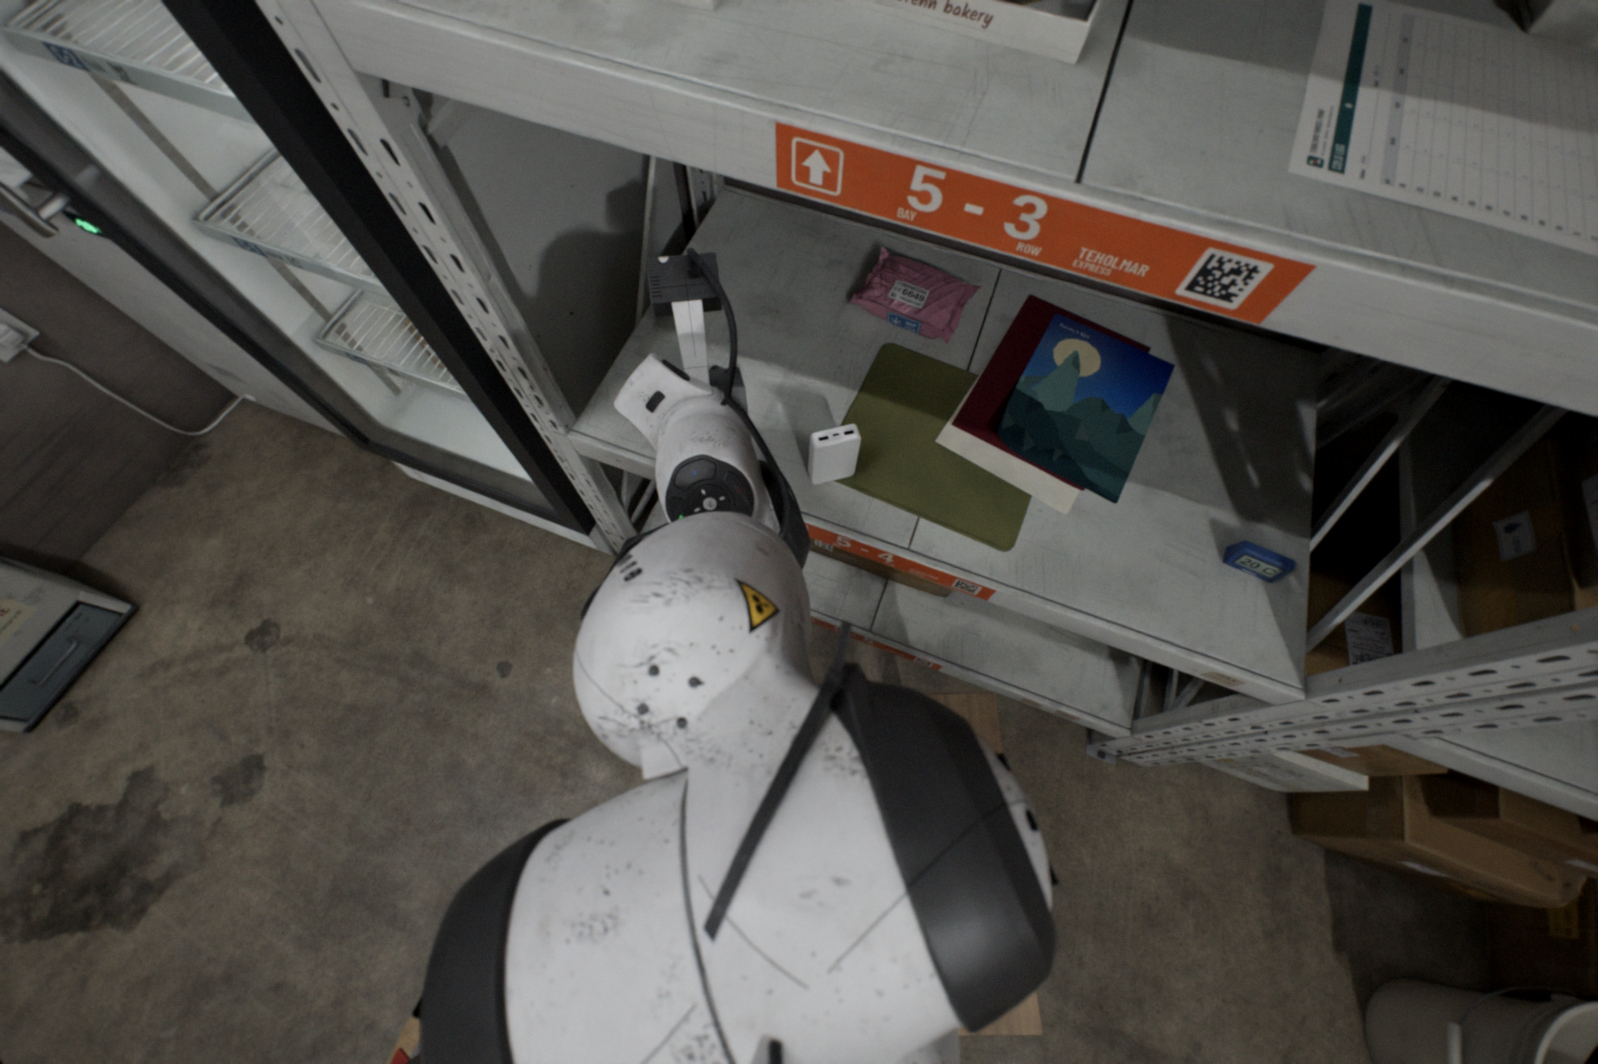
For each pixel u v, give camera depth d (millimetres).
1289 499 966
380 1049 1204
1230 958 1279
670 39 439
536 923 206
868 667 1515
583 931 198
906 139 398
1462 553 916
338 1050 1203
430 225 649
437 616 1554
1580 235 367
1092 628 895
